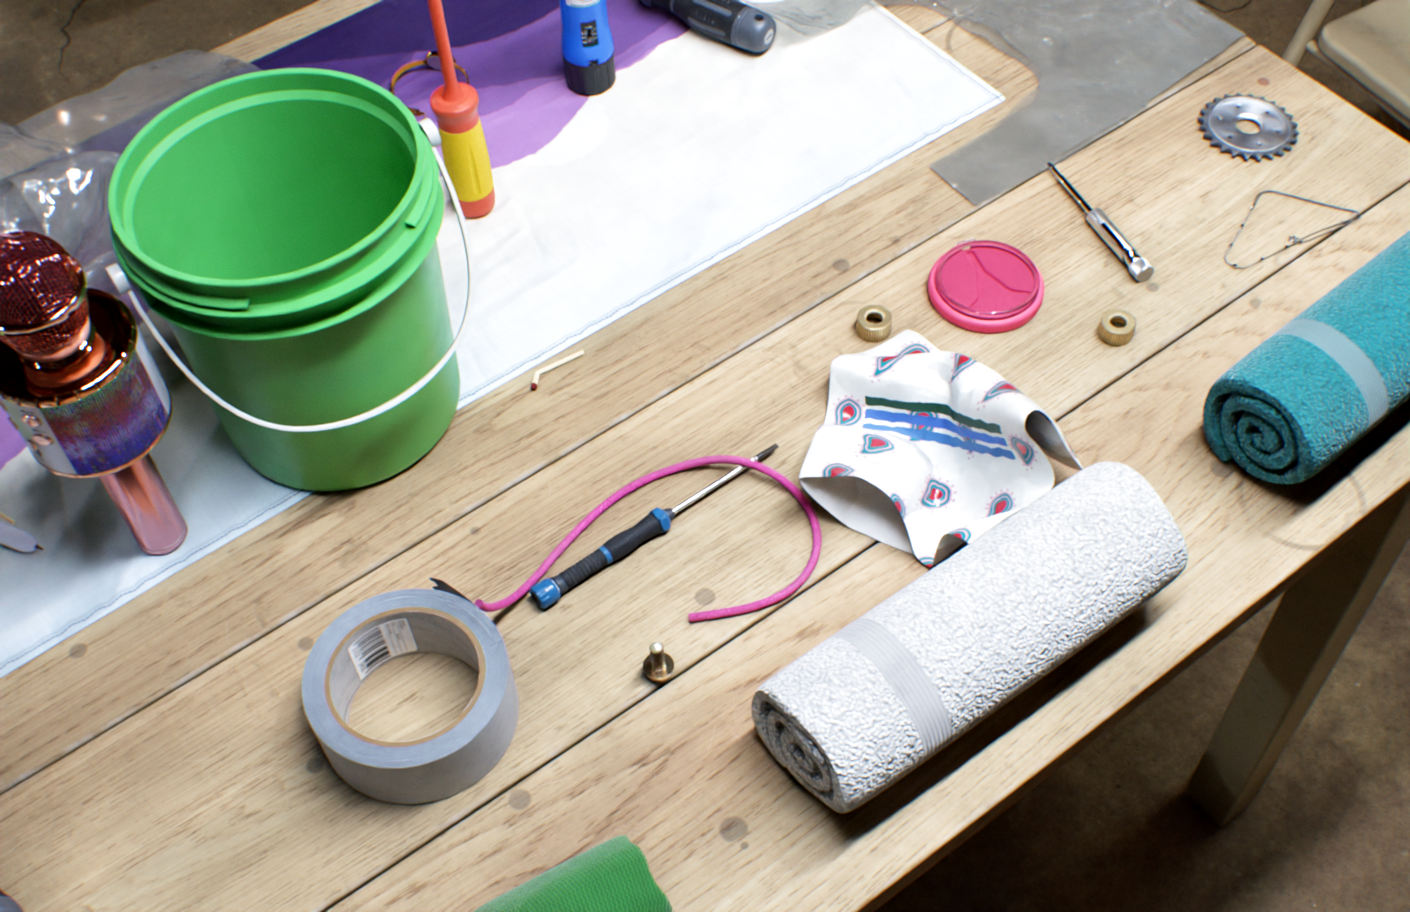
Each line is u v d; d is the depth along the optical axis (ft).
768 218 3.608
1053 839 5.559
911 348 3.364
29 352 2.576
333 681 2.798
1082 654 2.931
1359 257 3.500
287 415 2.953
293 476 3.138
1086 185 3.650
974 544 2.811
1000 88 3.854
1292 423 2.944
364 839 2.753
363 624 2.837
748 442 3.239
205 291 2.668
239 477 3.217
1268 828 5.557
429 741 2.697
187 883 2.712
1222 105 3.781
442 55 3.278
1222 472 3.165
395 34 4.034
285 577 3.076
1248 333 3.377
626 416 3.293
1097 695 2.881
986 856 5.530
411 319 2.922
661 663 2.885
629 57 3.952
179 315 2.756
